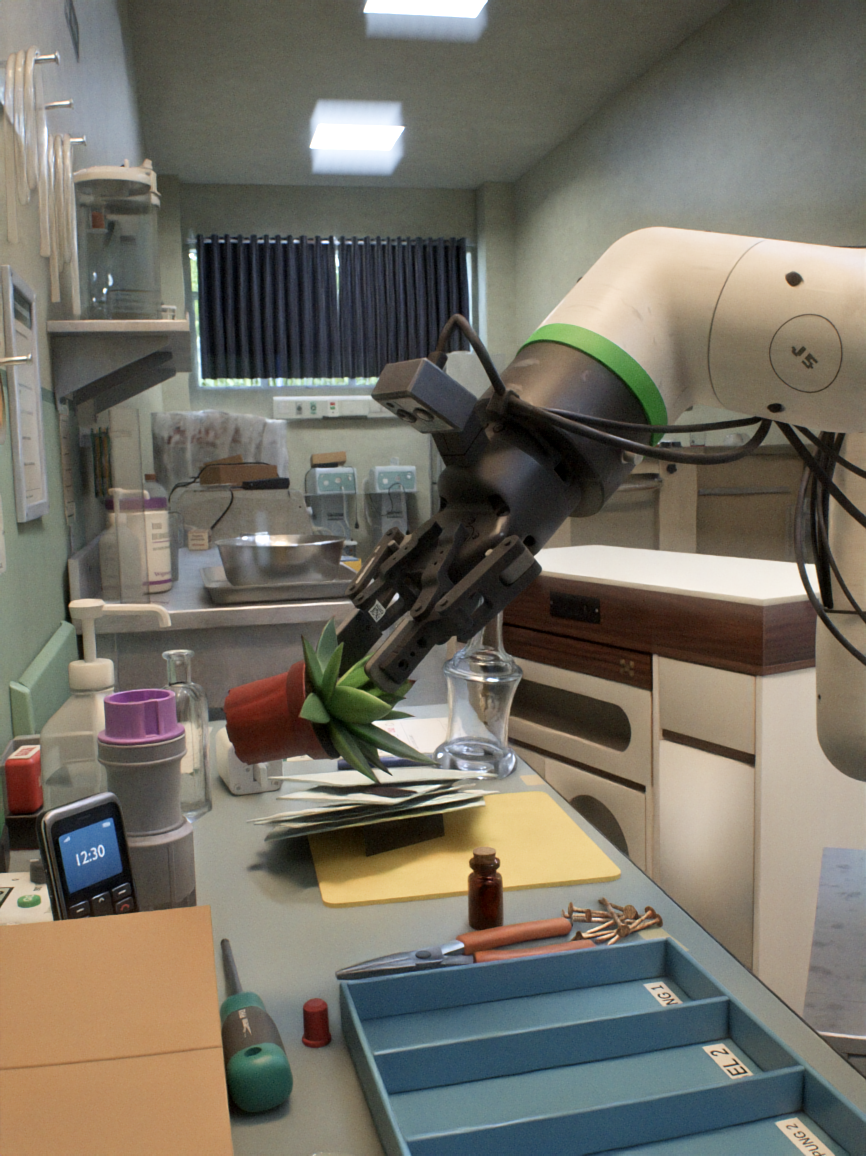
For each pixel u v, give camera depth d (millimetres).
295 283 9171
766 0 5083
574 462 652
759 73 5216
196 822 994
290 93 6779
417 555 659
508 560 596
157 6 5307
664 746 2084
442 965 690
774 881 1925
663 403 669
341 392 9415
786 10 4919
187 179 8850
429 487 9436
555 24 5738
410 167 8674
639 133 6655
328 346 9285
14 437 1488
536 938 737
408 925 767
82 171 1921
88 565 2121
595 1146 502
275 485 3963
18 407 1490
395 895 809
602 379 649
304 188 9167
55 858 606
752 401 656
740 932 1957
